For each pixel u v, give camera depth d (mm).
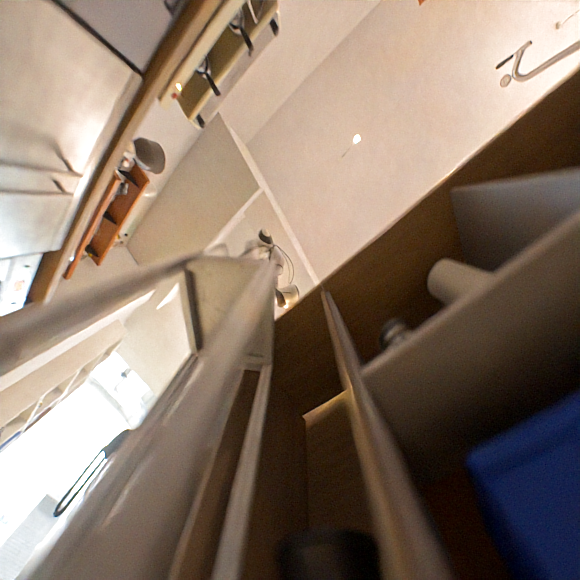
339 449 731
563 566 130
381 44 2136
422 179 2655
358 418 266
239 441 521
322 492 653
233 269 550
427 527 224
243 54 800
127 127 581
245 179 1853
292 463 688
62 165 515
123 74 473
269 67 1678
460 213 571
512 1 1891
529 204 364
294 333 779
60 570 228
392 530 159
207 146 1752
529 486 171
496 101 2261
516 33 1993
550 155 518
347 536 292
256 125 2372
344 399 893
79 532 256
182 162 1802
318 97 2367
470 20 1991
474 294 294
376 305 721
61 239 701
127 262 2043
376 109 2386
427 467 455
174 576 264
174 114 1322
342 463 683
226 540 277
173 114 1315
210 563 314
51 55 339
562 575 127
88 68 404
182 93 833
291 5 1290
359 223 2912
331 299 636
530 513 160
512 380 348
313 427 897
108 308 310
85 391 8262
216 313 645
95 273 1664
